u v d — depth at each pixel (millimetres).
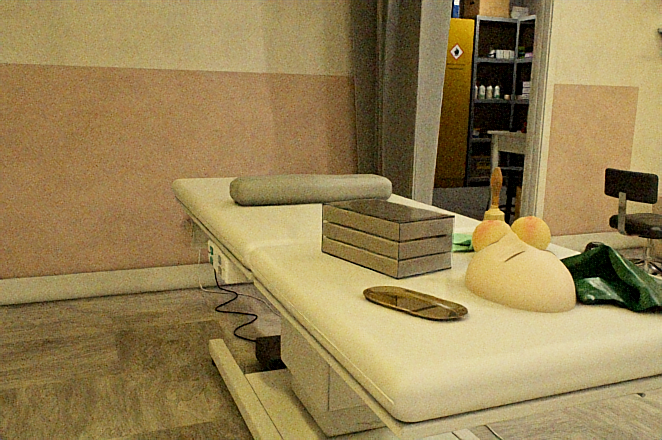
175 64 2866
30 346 2328
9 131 2662
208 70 2926
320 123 3182
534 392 787
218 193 2033
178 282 3042
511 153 7656
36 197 2749
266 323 2618
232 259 1522
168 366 2181
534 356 787
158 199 2948
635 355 842
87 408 1877
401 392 719
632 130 3982
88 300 2863
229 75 2966
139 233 2944
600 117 3864
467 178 6972
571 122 3786
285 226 1529
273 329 2551
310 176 1874
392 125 2922
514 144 4151
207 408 1892
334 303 957
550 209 3849
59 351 2288
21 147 2690
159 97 2866
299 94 3113
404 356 764
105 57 2750
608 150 3938
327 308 945
